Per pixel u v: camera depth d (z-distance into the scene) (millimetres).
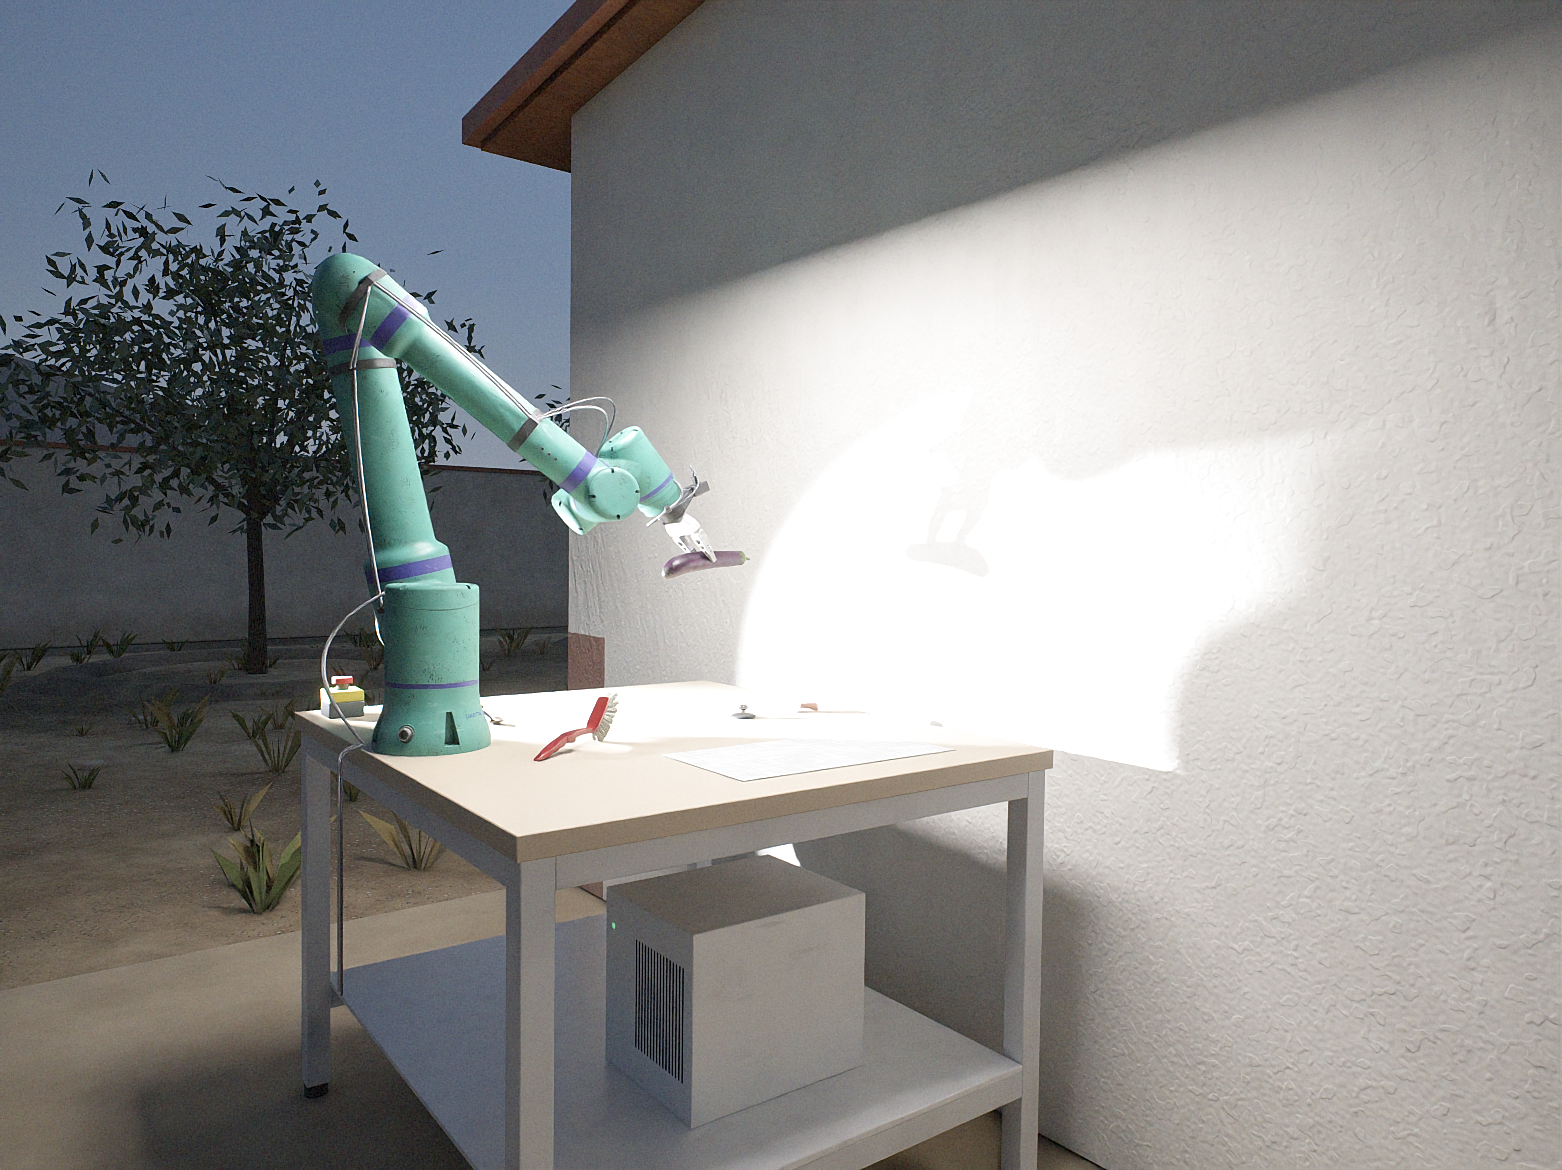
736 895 1863
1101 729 1991
